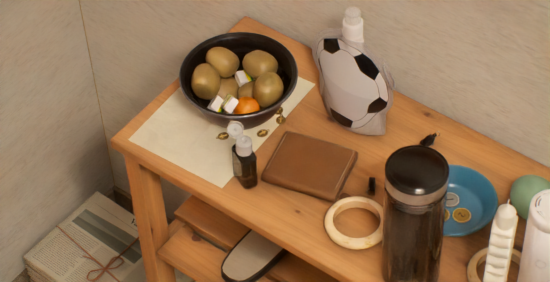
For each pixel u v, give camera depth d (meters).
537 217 1.518
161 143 1.971
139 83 2.527
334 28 1.887
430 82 1.986
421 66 1.976
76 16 2.493
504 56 1.850
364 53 1.864
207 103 2.000
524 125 1.914
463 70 1.922
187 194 2.686
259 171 1.928
